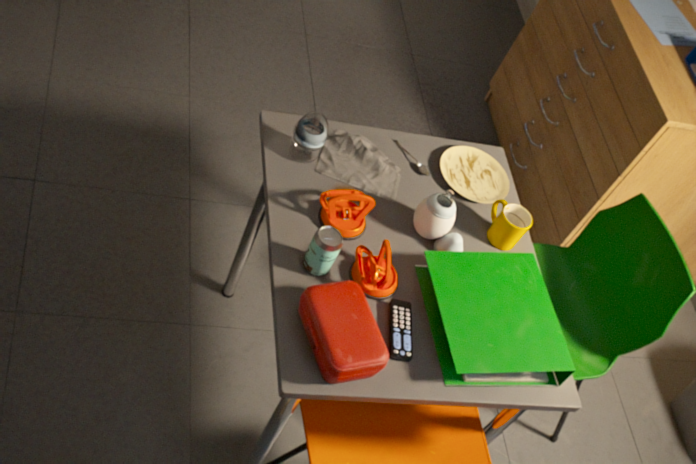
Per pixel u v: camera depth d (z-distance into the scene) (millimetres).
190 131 3037
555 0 3185
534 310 1902
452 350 1780
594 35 2916
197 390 2429
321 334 1689
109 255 2612
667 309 2209
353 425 1992
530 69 3309
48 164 2750
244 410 2437
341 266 1903
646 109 2608
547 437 2715
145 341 2471
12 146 2748
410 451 2007
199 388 2434
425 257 2001
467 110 3621
